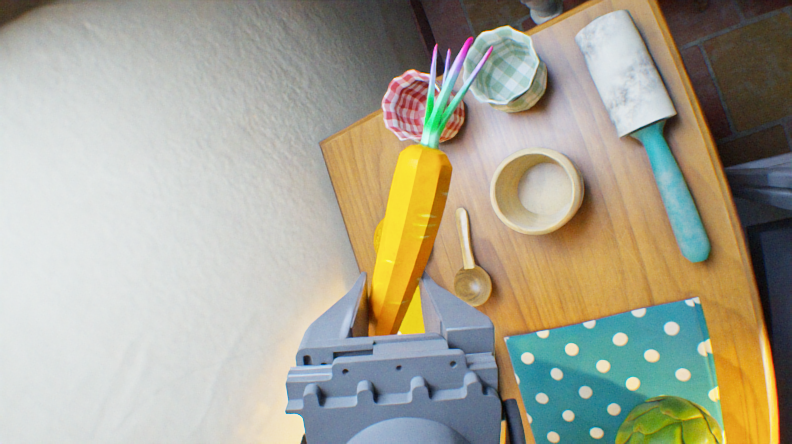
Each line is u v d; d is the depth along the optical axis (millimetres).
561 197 392
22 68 272
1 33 258
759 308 320
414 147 194
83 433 246
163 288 332
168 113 384
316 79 626
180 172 378
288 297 448
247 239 424
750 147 856
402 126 422
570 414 414
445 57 1217
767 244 677
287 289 450
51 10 301
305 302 467
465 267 439
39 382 234
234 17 505
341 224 569
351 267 559
